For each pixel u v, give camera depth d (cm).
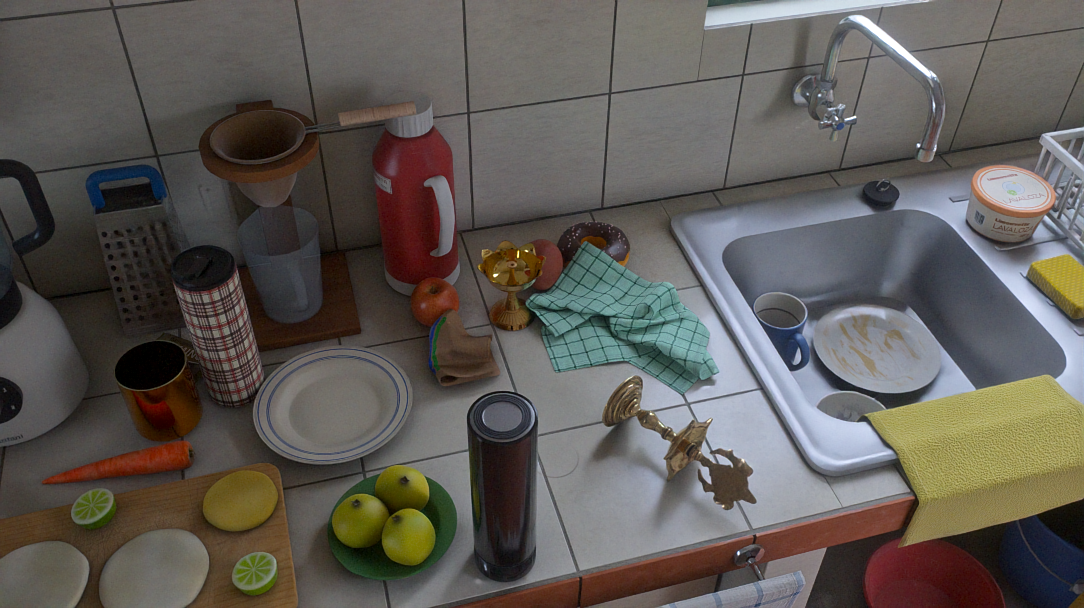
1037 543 186.0
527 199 147.1
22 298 114.0
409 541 102.6
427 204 126.8
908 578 200.2
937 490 114.4
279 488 111.7
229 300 111.8
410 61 126.9
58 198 126.3
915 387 145.4
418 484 108.1
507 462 91.4
